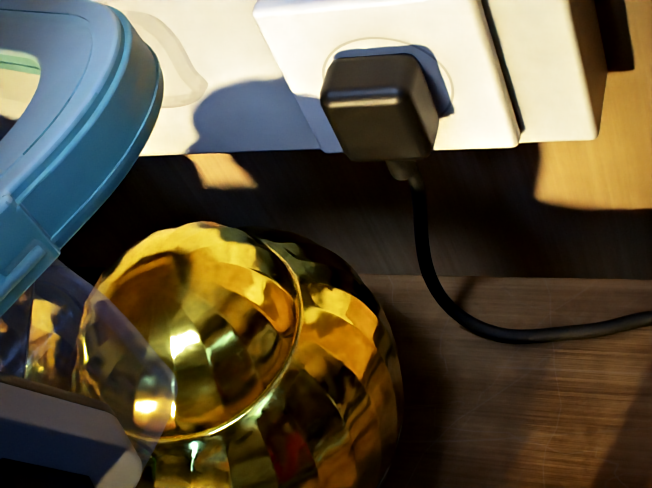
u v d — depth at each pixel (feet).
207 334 1.258
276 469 1.285
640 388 1.488
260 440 1.280
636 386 1.492
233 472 1.284
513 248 1.858
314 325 1.329
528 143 1.619
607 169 1.619
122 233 2.194
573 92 1.319
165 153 1.675
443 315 1.678
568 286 1.622
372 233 1.940
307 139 1.545
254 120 1.542
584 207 1.710
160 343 1.265
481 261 1.919
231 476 1.285
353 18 1.275
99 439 0.326
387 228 1.914
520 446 1.507
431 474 1.535
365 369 1.341
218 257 1.312
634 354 1.520
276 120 1.528
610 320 1.543
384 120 1.288
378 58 1.292
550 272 1.888
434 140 1.336
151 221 2.122
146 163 1.953
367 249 1.990
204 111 1.557
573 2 1.228
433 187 1.776
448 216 1.832
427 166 1.733
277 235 1.461
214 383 1.253
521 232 1.813
